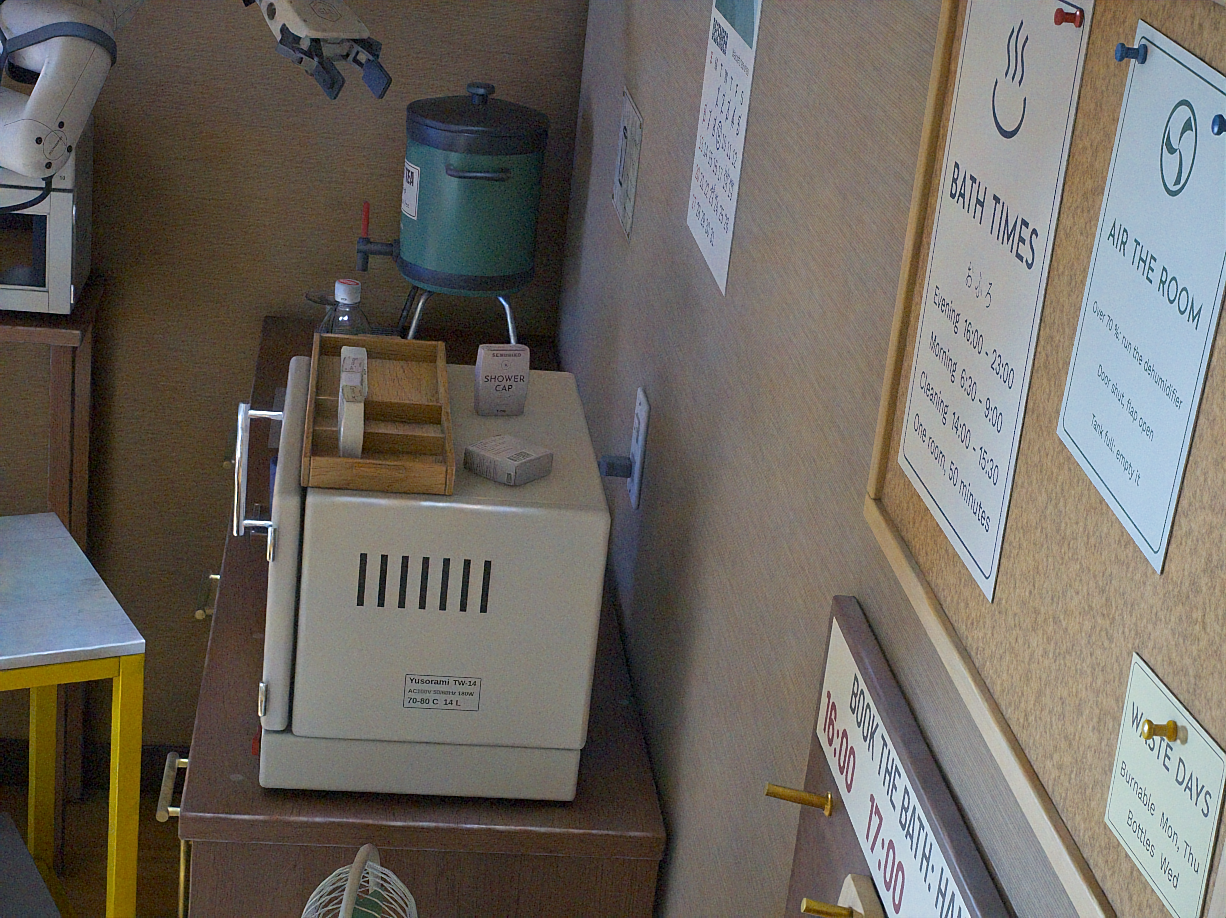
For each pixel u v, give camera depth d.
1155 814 0.865
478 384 2.132
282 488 1.917
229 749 2.088
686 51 2.289
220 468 3.484
